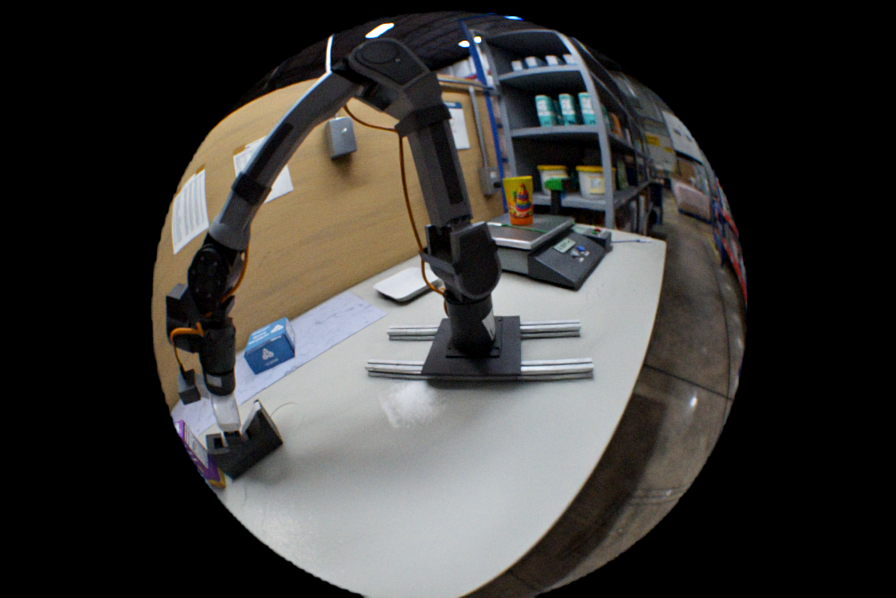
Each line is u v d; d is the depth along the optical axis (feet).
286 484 0.768
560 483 0.687
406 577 0.440
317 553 0.477
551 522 0.567
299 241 2.024
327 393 1.267
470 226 0.923
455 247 0.912
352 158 2.105
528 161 3.925
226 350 0.680
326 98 0.535
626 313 1.385
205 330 0.579
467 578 0.430
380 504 0.722
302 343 1.744
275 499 0.681
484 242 0.951
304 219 1.995
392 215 2.612
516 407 1.024
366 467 0.868
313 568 0.372
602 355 1.154
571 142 4.500
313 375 1.414
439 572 0.463
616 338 1.228
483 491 0.732
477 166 3.218
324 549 0.508
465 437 0.944
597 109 2.143
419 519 0.663
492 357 1.187
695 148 18.415
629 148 4.088
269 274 1.902
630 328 1.263
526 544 0.517
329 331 1.826
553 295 1.724
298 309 2.183
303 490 0.754
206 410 1.139
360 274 2.556
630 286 1.634
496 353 1.185
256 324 1.907
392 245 2.720
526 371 1.106
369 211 2.420
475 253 0.944
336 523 0.635
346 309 2.091
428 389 1.205
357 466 0.873
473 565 0.480
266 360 1.490
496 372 1.104
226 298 0.665
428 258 1.090
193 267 0.489
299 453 0.927
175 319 0.498
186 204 1.022
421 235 2.942
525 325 1.400
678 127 19.234
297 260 2.061
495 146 3.333
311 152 1.809
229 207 0.529
